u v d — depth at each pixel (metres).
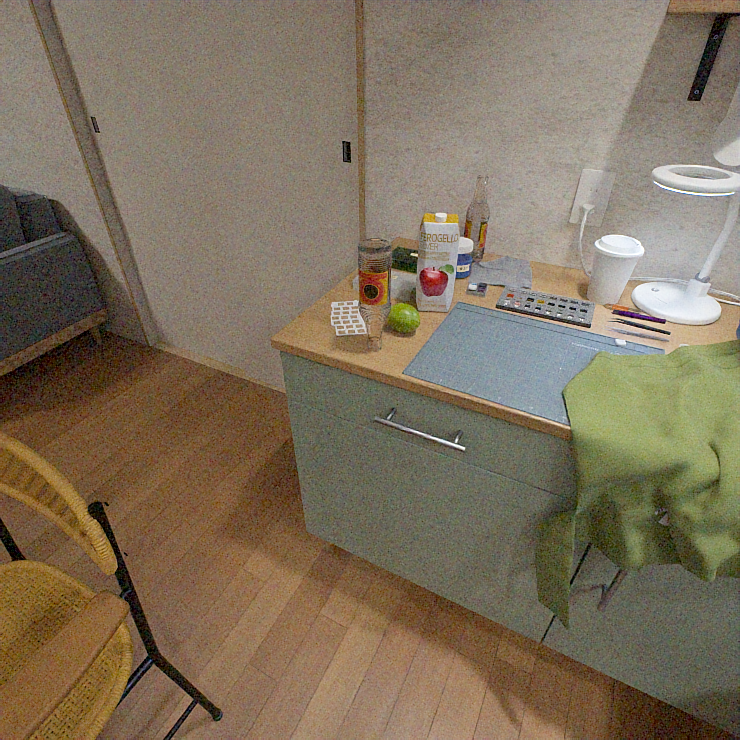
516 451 0.770
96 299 2.140
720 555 0.616
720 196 0.927
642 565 0.711
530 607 0.986
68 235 1.976
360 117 1.178
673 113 0.893
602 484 0.682
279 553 1.374
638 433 0.656
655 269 1.054
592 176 1.007
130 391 1.997
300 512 1.490
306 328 0.920
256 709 1.057
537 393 0.747
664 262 1.038
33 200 1.895
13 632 0.796
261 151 1.401
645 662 0.907
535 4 0.901
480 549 0.959
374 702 1.066
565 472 0.746
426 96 1.084
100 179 1.833
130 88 1.543
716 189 0.746
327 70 1.179
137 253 2.011
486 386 0.763
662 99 0.889
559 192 1.062
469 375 0.787
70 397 1.968
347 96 1.191
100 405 1.925
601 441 0.665
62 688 0.559
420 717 1.041
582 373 0.760
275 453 1.698
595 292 0.979
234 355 2.079
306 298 1.642
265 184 1.460
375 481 1.003
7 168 2.041
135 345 2.289
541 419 0.701
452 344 0.865
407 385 0.790
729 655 0.792
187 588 1.289
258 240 1.601
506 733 1.015
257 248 1.623
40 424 1.834
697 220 0.967
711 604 0.750
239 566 1.341
